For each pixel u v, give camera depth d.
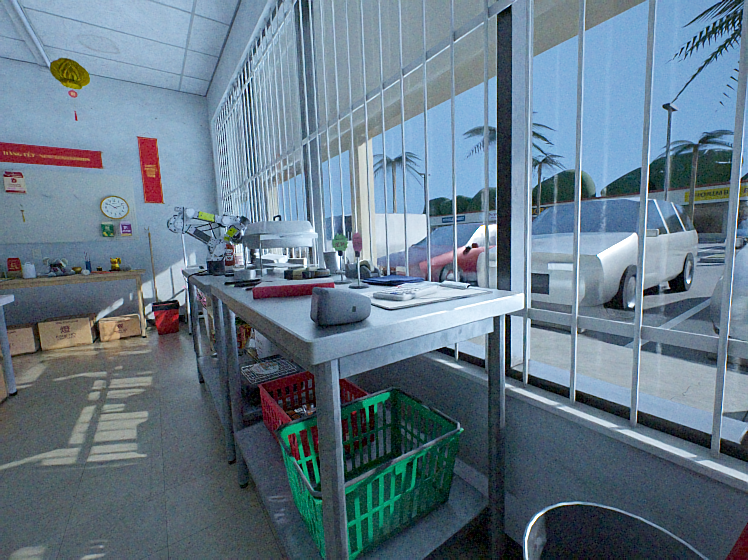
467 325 0.755
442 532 0.825
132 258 4.057
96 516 1.238
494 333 0.816
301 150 2.073
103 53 3.342
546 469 0.862
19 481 1.446
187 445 1.659
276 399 1.383
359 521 0.747
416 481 0.996
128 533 1.158
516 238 0.966
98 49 3.271
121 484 1.402
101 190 3.832
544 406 0.838
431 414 0.986
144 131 4.044
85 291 3.825
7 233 3.426
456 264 1.098
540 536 0.590
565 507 0.608
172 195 4.253
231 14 2.852
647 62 0.640
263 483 1.019
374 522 0.858
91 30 2.986
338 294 0.557
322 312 0.547
